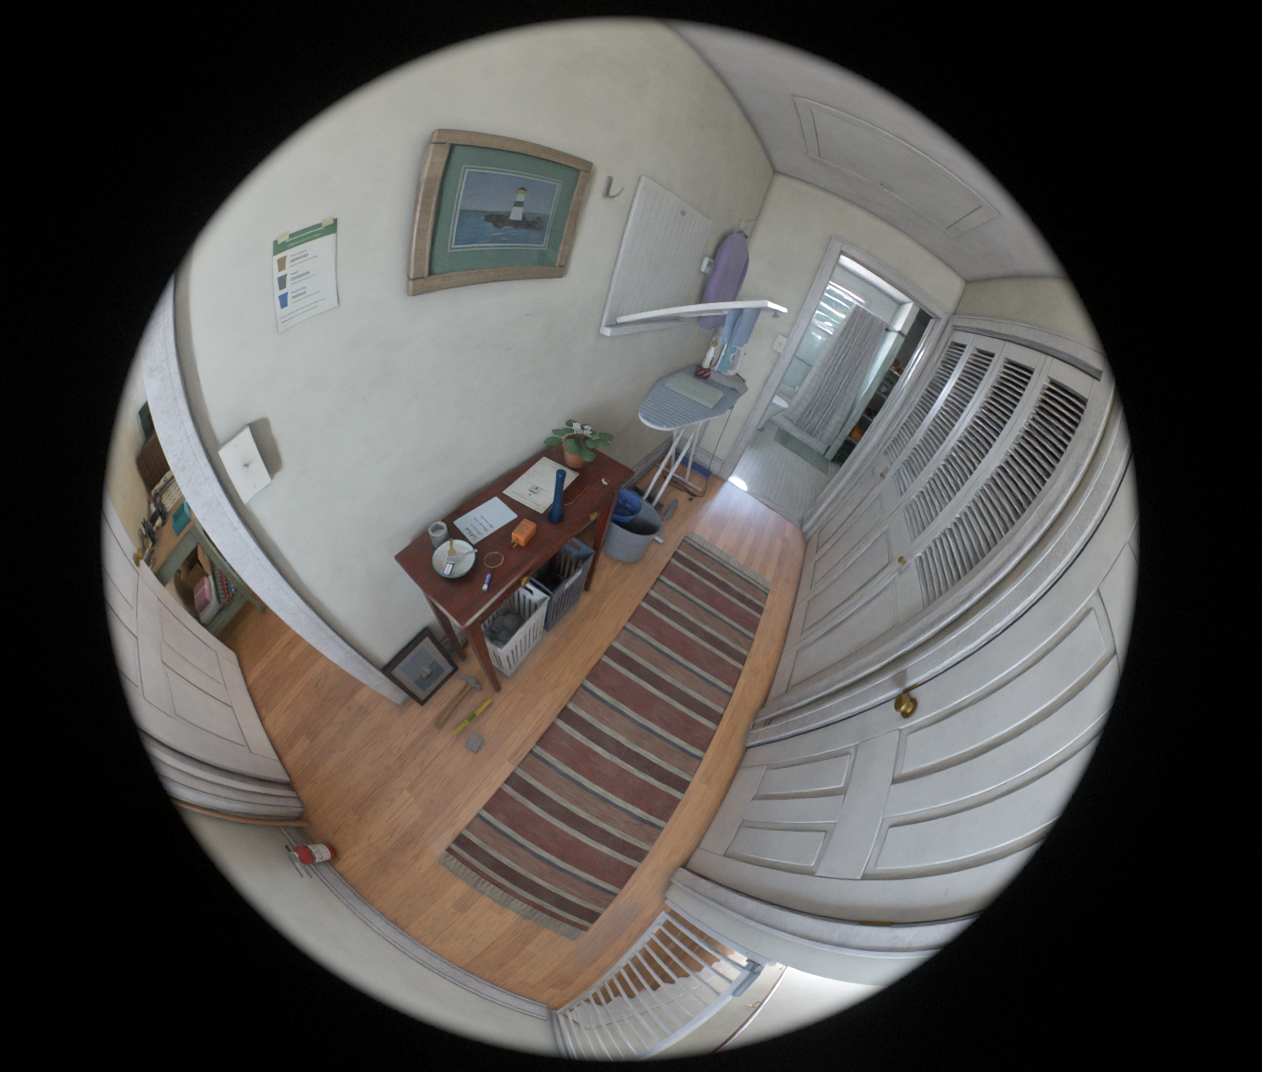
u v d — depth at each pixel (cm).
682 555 197.3
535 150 28.3
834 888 30.7
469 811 87.9
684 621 168.1
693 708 138.2
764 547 221.3
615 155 42.1
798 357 364.8
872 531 135.5
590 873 80.9
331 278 23.7
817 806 61.7
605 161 42.5
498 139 21.6
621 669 144.0
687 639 161.6
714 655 158.7
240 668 75.1
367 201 17.9
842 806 53.2
